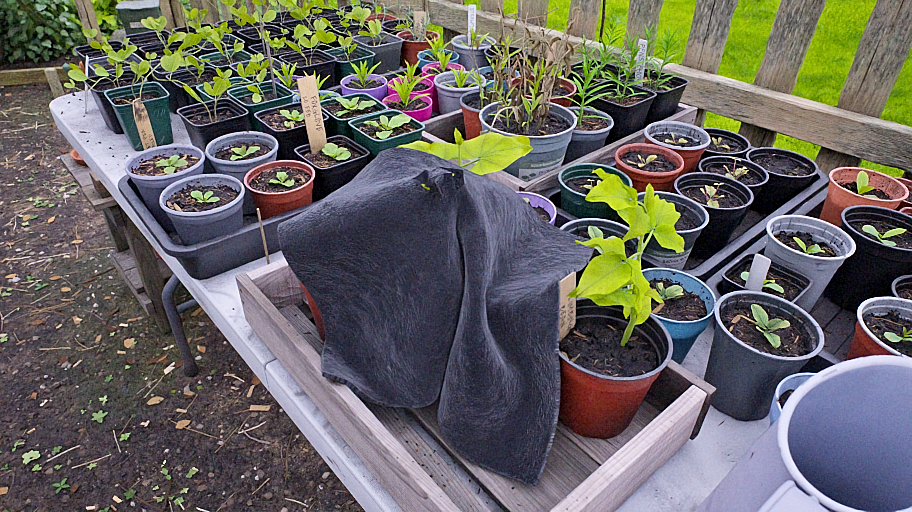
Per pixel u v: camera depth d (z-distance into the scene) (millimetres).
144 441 1389
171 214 657
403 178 521
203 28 1158
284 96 973
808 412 361
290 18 1389
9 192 2311
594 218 662
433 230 459
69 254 1986
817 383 331
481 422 471
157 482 1303
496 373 465
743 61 3761
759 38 4102
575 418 493
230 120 875
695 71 1280
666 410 465
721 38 1230
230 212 676
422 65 1148
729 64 3710
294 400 559
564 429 509
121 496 1275
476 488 485
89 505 1258
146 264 1550
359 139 823
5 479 1305
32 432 1406
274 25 1303
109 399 1489
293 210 722
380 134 808
